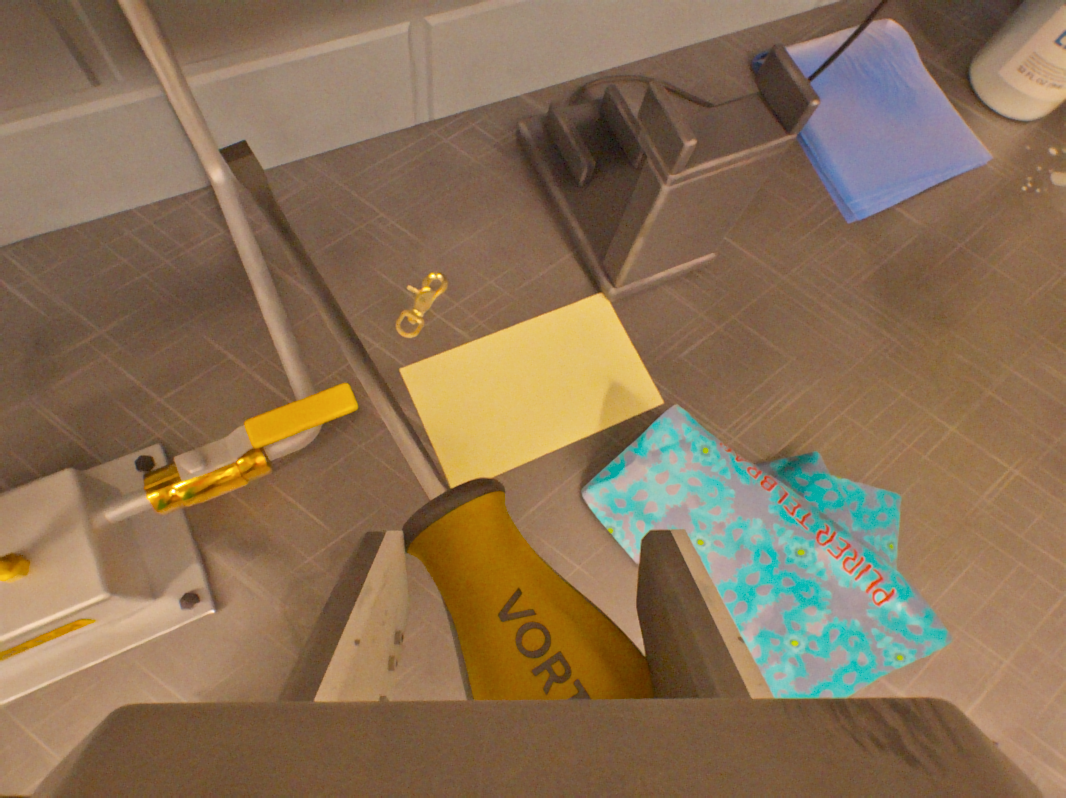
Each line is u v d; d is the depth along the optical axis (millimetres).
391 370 490
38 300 477
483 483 139
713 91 607
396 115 543
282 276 503
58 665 400
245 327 488
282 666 420
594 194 533
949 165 600
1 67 377
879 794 63
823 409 518
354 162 542
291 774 65
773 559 423
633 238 449
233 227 462
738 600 434
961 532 499
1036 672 472
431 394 486
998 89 619
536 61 557
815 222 574
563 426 490
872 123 607
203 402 467
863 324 547
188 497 399
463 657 130
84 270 488
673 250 483
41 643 381
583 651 122
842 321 545
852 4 663
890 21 646
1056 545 504
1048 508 513
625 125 532
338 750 67
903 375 536
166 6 386
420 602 441
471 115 569
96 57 399
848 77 614
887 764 66
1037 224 600
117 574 378
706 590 113
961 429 526
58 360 465
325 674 93
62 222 493
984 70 625
